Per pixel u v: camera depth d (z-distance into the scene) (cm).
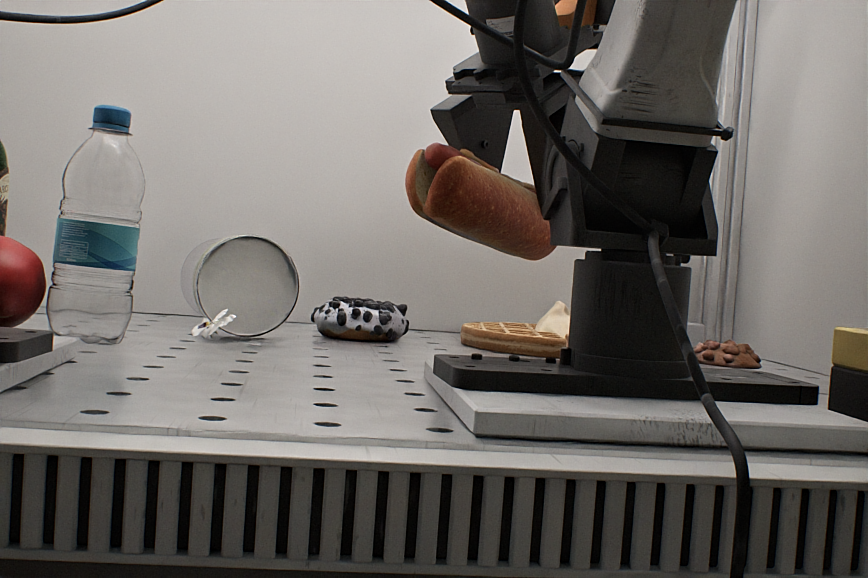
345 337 85.1
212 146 99.1
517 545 39.6
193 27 98.4
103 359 60.9
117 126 69.1
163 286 99.0
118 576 41.7
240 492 38.2
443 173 61.6
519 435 43.7
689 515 40.7
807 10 91.6
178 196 98.9
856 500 41.3
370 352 76.8
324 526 38.6
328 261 100.9
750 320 99.4
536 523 39.9
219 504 38.4
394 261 101.7
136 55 97.8
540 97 64.0
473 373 49.1
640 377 50.7
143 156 98.3
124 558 37.6
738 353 86.2
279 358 68.3
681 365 51.7
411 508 39.3
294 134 100.0
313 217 100.5
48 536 37.7
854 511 41.3
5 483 37.1
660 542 40.6
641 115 50.7
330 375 61.2
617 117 50.7
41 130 97.0
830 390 55.9
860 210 80.5
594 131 51.7
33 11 96.5
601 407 46.3
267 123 99.6
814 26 90.1
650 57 49.3
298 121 100.0
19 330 52.1
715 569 41.0
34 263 67.3
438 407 51.4
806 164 90.0
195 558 38.0
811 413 49.2
